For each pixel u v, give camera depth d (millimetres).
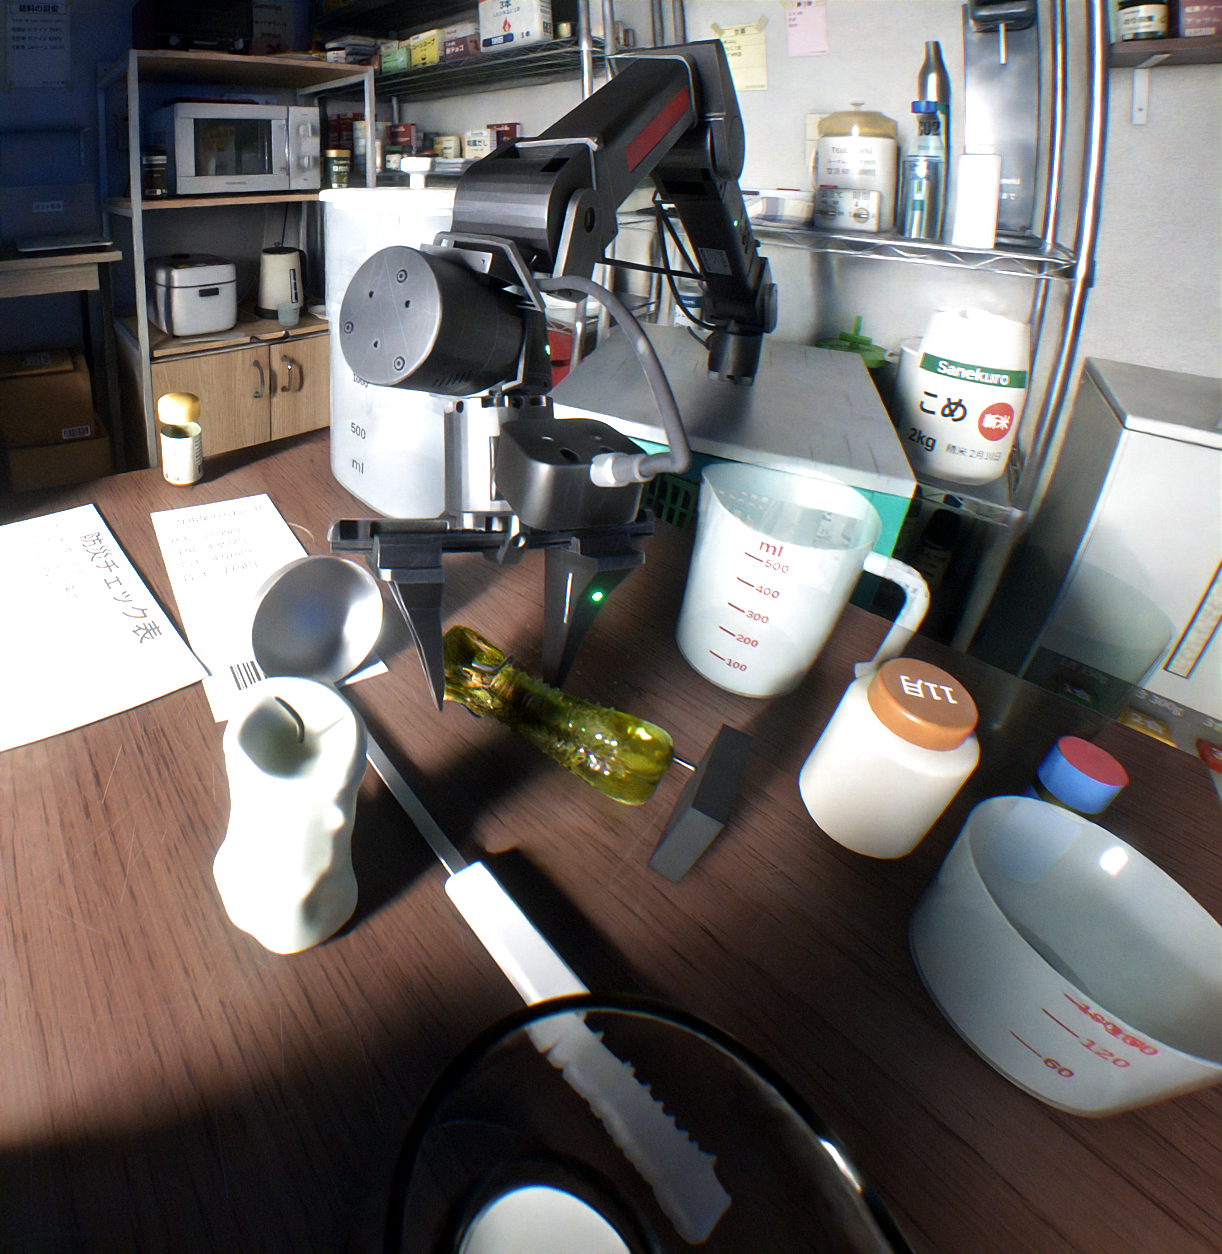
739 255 428
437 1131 64
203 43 1576
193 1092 78
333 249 2286
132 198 1460
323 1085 79
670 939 100
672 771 166
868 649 186
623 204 1453
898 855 90
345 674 261
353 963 116
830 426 378
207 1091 78
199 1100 76
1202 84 300
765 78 1036
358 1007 101
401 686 253
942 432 515
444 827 168
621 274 1475
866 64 814
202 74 1737
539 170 256
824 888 95
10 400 1400
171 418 468
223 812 185
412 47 1685
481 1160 56
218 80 1866
